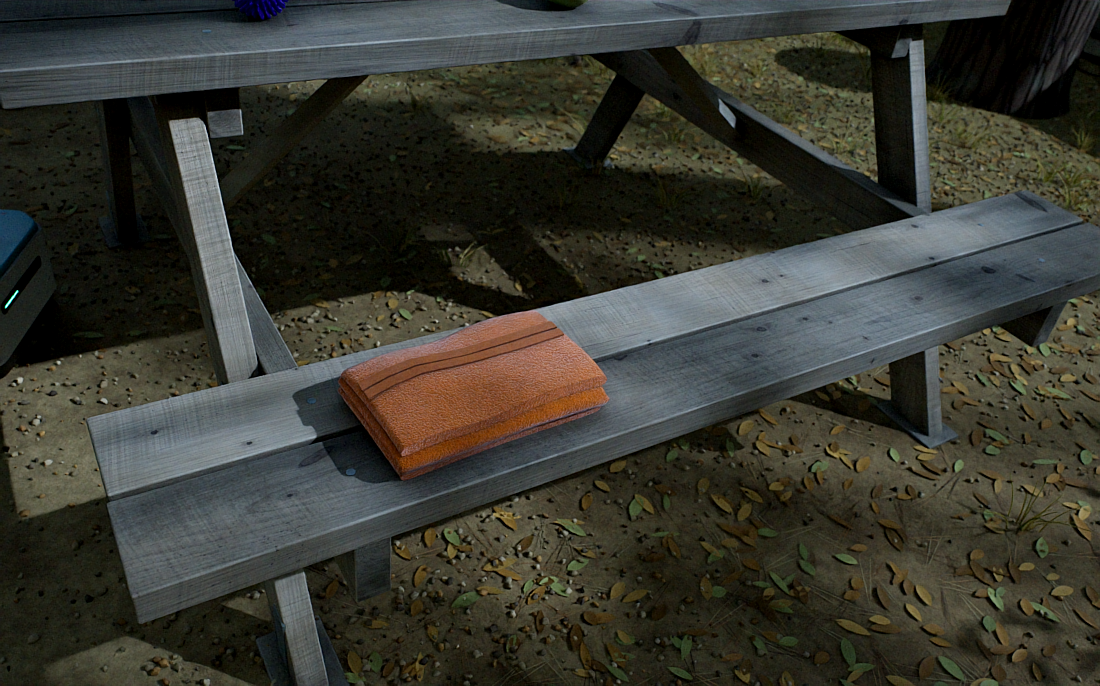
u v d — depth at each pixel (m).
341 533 0.864
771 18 1.352
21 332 1.571
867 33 1.622
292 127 1.431
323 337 1.802
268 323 1.163
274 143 1.432
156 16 1.039
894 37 1.576
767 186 2.585
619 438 1.014
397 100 2.787
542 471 0.974
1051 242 1.515
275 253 2.026
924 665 1.339
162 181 1.469
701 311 1.227
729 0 1.367
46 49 0.927
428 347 1.012
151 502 0.857
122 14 1.036
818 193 1.809
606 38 1.219
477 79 3.007
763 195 2.534
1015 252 1.471
